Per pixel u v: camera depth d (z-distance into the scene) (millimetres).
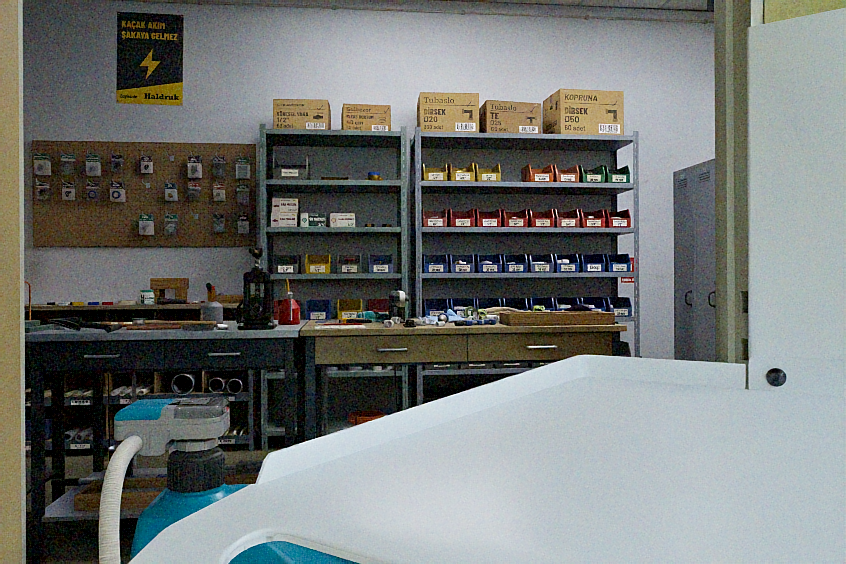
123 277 4429
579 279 4775
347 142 4431
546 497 317
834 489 315
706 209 4401
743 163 1004
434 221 4275
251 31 4522
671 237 4851
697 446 389
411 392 4621
